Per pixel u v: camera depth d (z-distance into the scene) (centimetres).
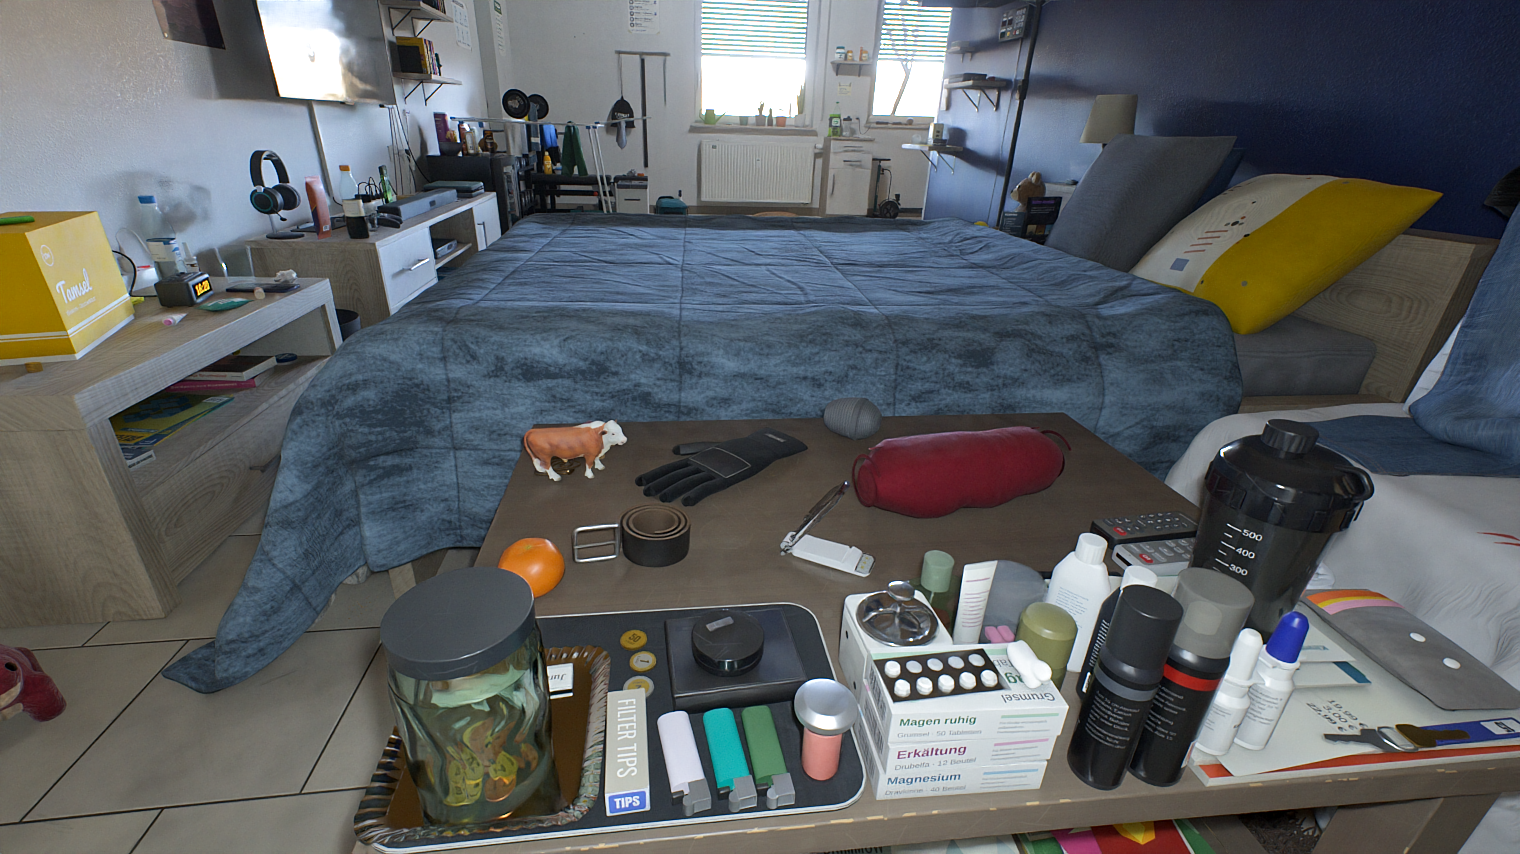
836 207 704.4
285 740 102.9
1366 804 61.5
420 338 109.9
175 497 130.6
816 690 47.1
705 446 95.6
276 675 114.6
